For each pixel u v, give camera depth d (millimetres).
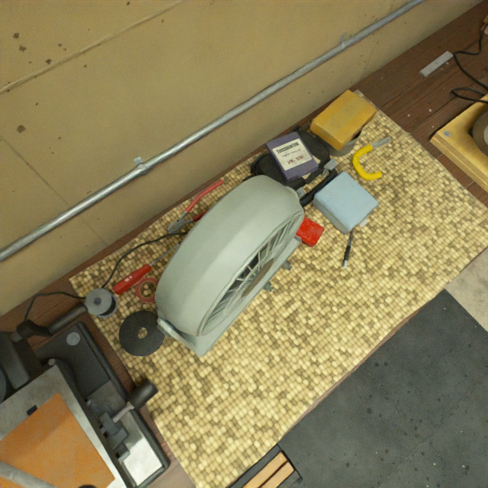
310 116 1054
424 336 1794
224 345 809
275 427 753
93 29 472
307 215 931
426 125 1051
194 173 937
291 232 636
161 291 550
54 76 488
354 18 854
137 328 798
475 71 1132
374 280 872
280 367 794
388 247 899
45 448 474
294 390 779
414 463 1595
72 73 501
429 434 1638
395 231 918
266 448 738
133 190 818
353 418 1654
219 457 731
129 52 534
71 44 469
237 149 986
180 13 538
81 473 464
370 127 1033
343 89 1130
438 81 1114
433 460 1601
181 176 906
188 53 608
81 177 675
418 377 1724
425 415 1665
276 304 845
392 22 993
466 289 1895
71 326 796
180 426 750
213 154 924
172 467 730
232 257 501
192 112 737
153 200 909
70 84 512
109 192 735
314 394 776
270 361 798
